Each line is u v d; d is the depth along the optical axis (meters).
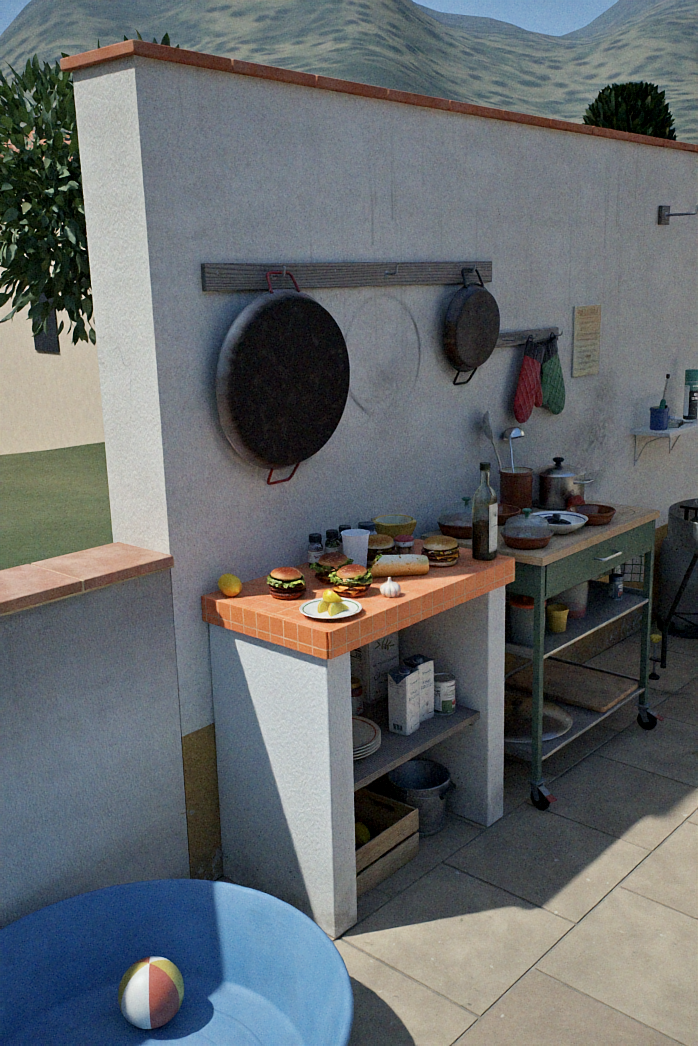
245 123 2.618
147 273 2.464
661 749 3.646
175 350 2.547
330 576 2.718
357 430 3.113
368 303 3.071
